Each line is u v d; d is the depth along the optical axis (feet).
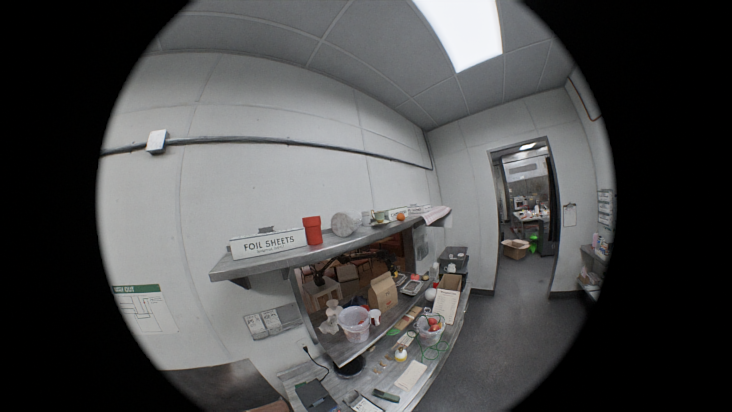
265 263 1.082
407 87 3.808
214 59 1.103
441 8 0.868
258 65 1.813
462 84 3.212
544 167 7.365
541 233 4.773
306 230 1.751
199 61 0.881
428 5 0.888
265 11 0.787
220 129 1.482
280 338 1.586
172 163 0.943
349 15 1.321
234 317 1.242
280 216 2.097
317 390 0.940
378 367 1.618
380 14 1.301
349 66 2.848
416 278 3.912
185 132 1.050
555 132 1.784
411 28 1.582
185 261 0.972
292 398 0.809
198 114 1.171
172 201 0.950
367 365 1.705
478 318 3.634
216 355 0.739
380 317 2.438
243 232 1.675
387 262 3.673
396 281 4.104
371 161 3.670
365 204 3.325
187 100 0.965
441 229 6.734
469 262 5.804
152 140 0.584
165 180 0.866
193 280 0.992
